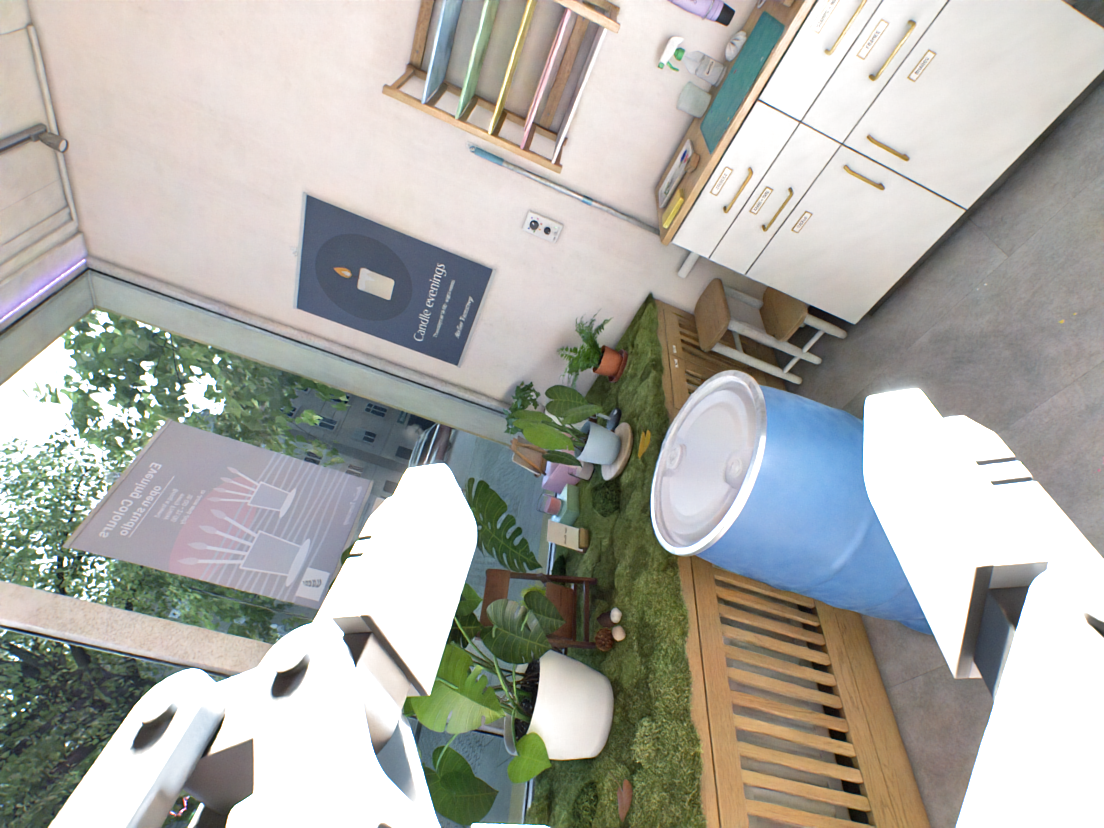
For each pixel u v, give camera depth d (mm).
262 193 2298
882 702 1482
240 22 1884
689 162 1745
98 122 2153
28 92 2012
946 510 67
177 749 71
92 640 1651
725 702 1298
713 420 1347
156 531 1929
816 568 1214
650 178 2128
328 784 55
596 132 2031
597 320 2594
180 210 2381
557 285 2483
